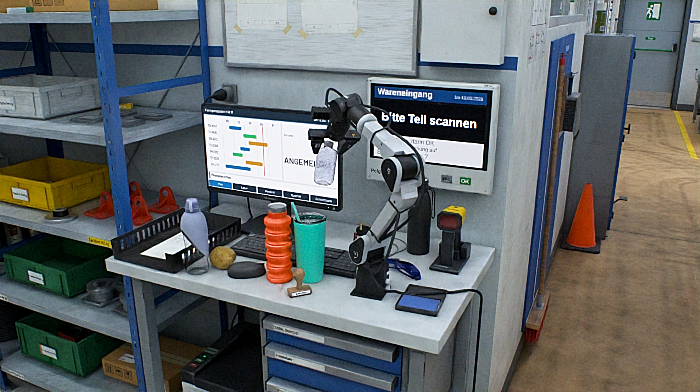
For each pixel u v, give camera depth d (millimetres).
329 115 1569
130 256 1832
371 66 1912
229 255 1747
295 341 1668
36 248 2589
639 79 10075
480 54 1701
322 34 1955
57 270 2303
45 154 2756
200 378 1989
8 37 2648
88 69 2481
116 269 1811
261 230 2017
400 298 1560
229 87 2173
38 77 2461
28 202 2277
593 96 4059
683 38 9483
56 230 2087
